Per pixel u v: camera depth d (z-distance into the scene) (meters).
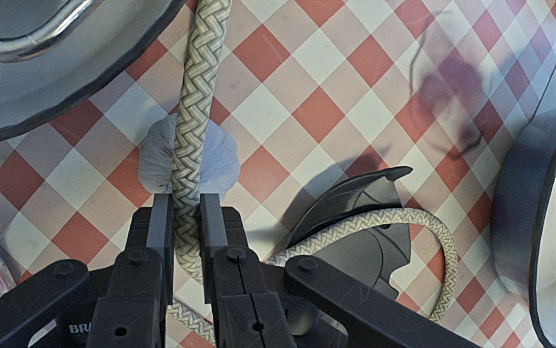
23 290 0.074
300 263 0.095
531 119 0.270
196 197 0.125
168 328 0.215
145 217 0.121
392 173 0.218
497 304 0.284
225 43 0.205
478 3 0.245
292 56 0.215
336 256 0.230
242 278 0.090
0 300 0.070
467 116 0.251
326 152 0.227
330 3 0.217
